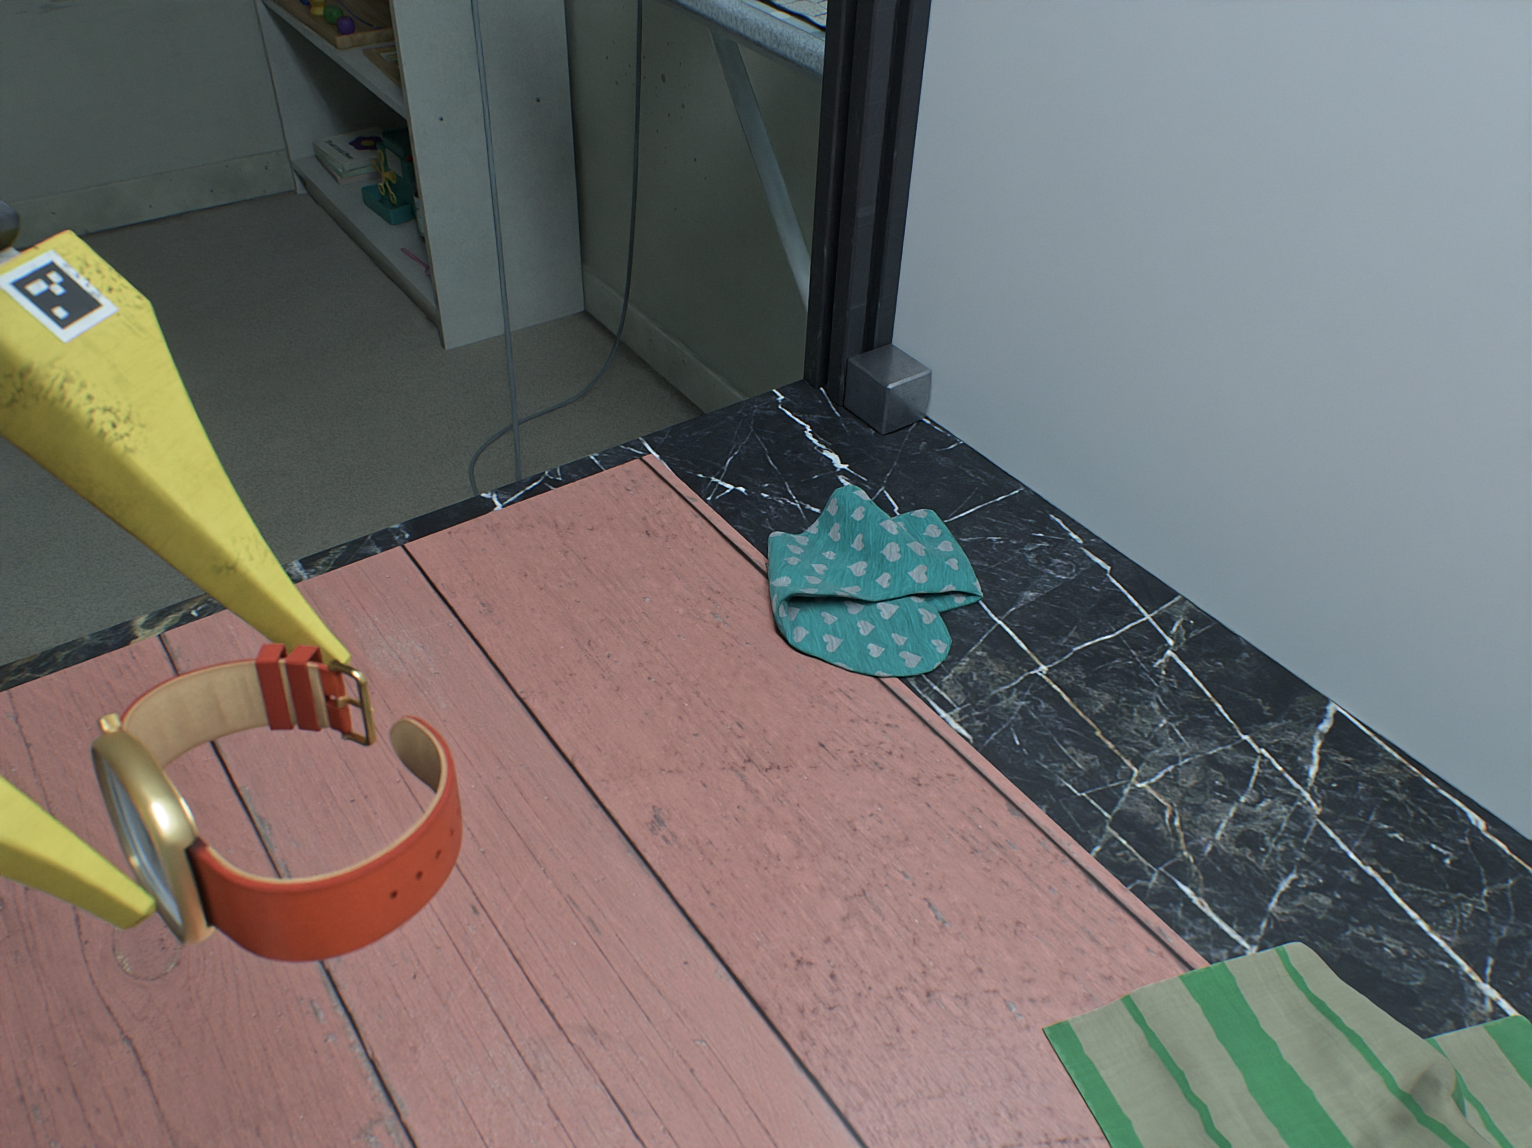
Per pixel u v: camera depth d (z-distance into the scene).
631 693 0.587
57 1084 0.434
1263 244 0.542
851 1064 0.450
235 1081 0.437
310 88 2.614
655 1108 0.435
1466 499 0.508
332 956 0.228
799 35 0.927
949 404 0.757
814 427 0.766
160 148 2.546
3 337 0.256
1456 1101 0.425
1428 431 0.511
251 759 0.548
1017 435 0.717
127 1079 0.436
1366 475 0.541
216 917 0.232
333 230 2.595
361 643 0.606
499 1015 0.460
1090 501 0.687
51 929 0.480
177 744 0.278
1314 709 0.597
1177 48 0.542
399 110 2.025
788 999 0.469
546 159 2.150
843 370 0.768
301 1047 0.447
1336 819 0.546
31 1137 0.420
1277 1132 0.430
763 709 0.582
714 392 2.061
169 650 0.598
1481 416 0.490
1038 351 0.678
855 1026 0.461
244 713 0.285
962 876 0.514
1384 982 0.485
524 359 2.230
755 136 1.241
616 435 2.058
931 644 0.618
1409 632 0.552
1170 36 0.542
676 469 0.728
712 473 0.726
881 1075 0.447
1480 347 0.481
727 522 0.691
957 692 0.597
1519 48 0.432
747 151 1.756
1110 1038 0.460
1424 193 0.477
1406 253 0.491
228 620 0.615
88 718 0.563
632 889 0.504
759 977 0.475
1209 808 0.548
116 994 0.461
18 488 1.893
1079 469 0.685
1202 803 0.550
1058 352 0.666
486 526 0.679
